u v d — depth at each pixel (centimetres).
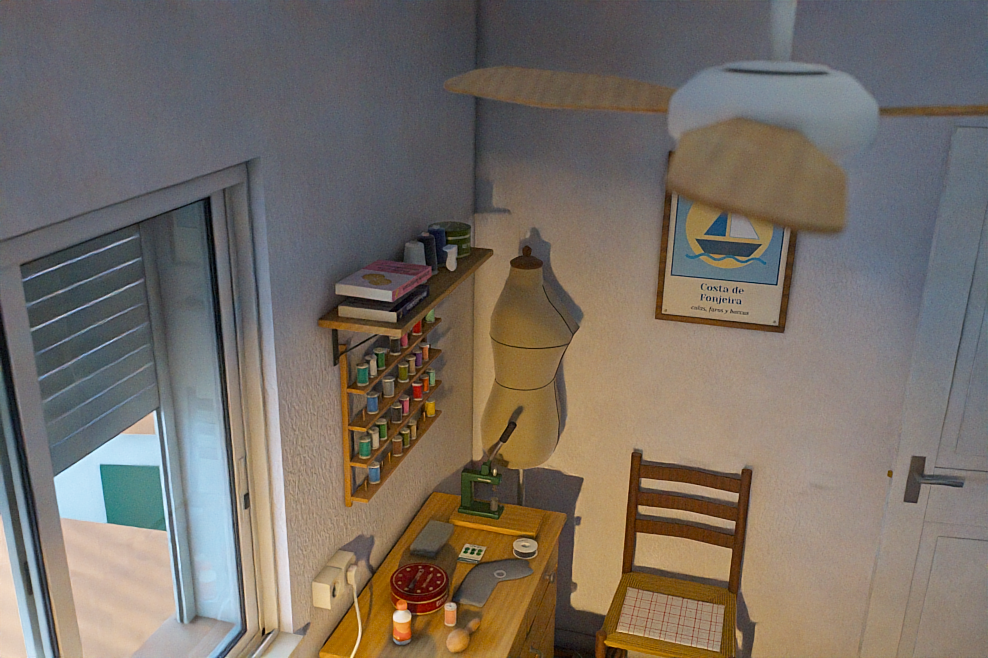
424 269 222.1
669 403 318.1
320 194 205.4
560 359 297.9
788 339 299.5
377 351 236.0
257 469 203.4
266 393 197.8
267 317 191.5
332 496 230.0
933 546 291.2
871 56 266.5
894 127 270.8
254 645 213.8
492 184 310.5
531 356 284.7
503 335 283.9
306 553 219.7
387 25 229.6
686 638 298.0
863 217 281.2
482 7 292.7
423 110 259.0
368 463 233.2
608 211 302.4
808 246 288.4
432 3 256.5
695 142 69.7
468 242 259.2
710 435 317.7
